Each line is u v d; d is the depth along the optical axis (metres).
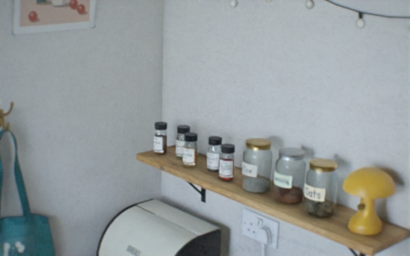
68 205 2.303
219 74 2.241
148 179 2.506
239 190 2.043
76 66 2.215
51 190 2.248
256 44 2.104
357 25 1.796
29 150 2.164
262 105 2.124
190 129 2.385
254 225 2.213
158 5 2.375
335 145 1.942
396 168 1.802
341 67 1.886
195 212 2.433
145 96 2.421
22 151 2.148
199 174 2.163
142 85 2.402
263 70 2.099
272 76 2.077
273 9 2.033
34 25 2.078
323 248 2.028
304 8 1.948
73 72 2.212
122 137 2.392
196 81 2.326
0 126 2.077
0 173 2.072
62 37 2.159
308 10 1.938
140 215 2.338
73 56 2.200
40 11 2.081
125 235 2.285
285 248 2.142
